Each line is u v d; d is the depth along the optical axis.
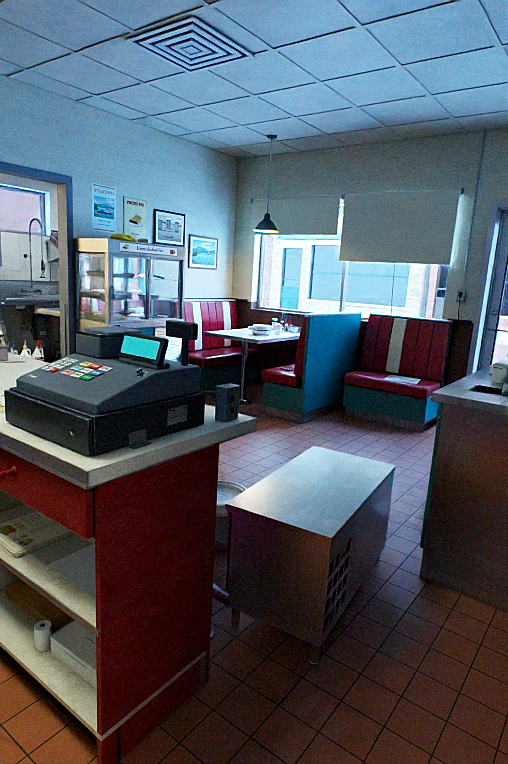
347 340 5.298
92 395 1.289
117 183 4.887
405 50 3.095
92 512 1.222
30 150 4.162
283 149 5.666
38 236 6.986
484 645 1.978
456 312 4.906
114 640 1.328
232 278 6.520
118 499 1.253
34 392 1.415
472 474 2.199
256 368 6.405
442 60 3.202
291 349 6.119
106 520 1.234
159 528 1.393
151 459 1.322
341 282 5.741
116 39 3.161
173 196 5.483
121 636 1.346
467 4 2.553
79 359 1.546
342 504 1.949
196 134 5.230
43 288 7.115
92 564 1.565
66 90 4.165
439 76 3.448
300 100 4.073
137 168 5.043
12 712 1.562
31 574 1.504
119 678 1.368
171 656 1.536
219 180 6.014
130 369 1.423
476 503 2.206
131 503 1.291
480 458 2.170
